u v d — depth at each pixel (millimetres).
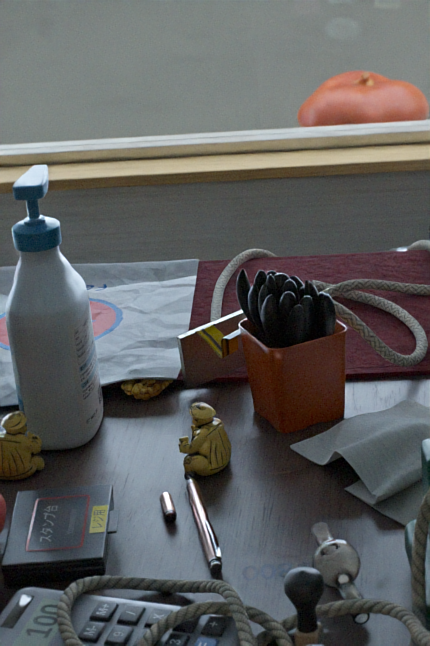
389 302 1346
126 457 1165
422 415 1165
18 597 971
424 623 905
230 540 1046
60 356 1151
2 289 1476
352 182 2830
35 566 1014
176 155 2908
